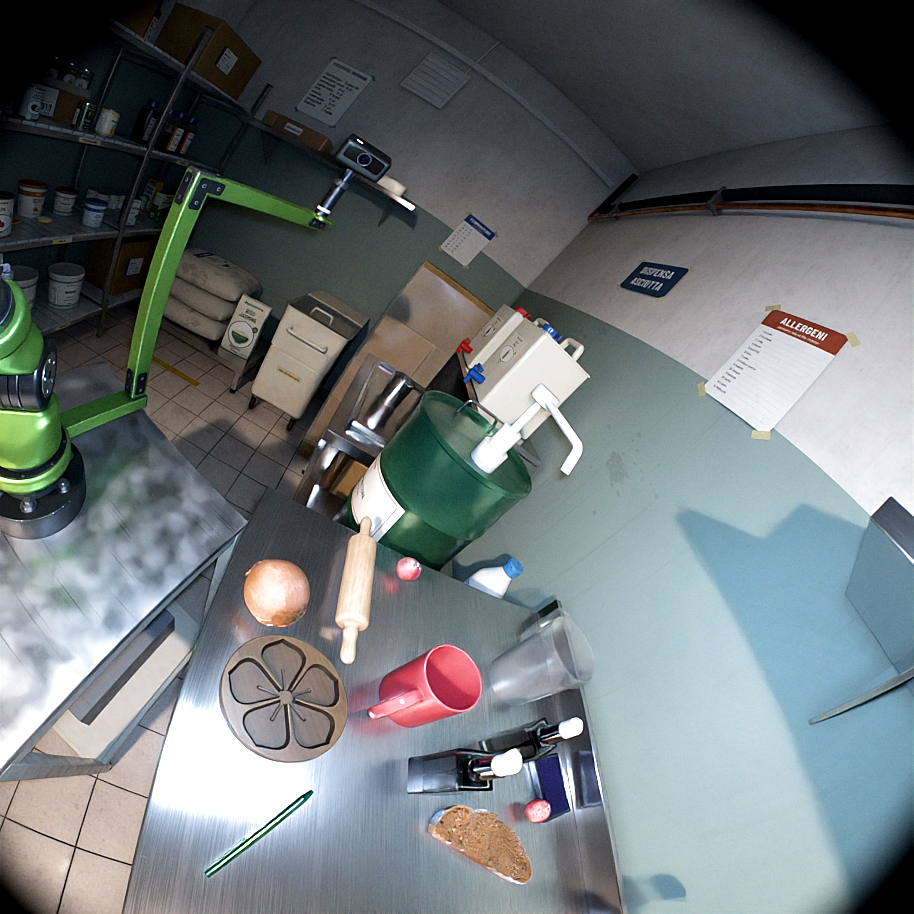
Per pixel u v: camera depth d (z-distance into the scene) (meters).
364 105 1.102
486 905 0.207
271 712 0.257
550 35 0.648
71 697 0.197
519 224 1.644
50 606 0.225
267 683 0.275
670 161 1.031
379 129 1.219
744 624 0.354
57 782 0.312
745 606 0.365
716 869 0.178
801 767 0.182
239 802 0.185
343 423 0.929
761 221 0.511
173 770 0.168
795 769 0.187
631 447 0.723
